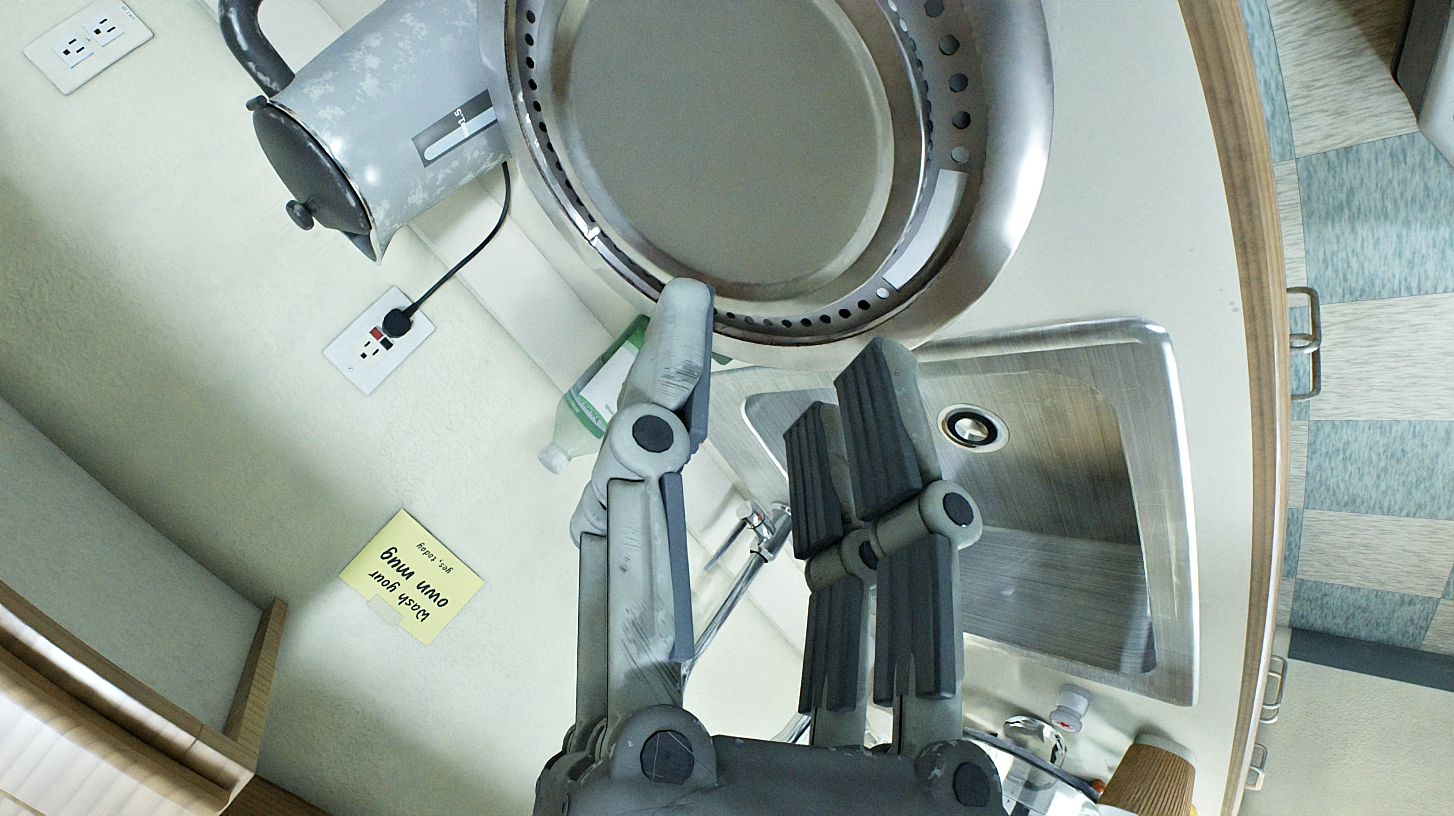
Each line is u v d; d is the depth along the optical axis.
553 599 0.688
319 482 0.554
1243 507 0.269
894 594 0.107
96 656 0.231
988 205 0.172
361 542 0.577
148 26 0.442
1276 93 0.524
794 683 0.917
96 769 0.205
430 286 0.599
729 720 0.847
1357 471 0.742
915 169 0.182
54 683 0.212
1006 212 0.169
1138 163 0.199
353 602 0.574
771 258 0.277
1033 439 0.548
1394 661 0.839
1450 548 0.654
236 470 0.515
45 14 0.395
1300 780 0.872
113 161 0.442
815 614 0.135
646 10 0.206
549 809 0.084
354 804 0.578
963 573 0.703
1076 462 0.526
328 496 0.559
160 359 0.477
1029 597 0.611
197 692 0.314
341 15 0.496
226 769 0.249
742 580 0.696
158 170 0.463
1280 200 0.606
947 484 0.107
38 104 0.404
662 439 0.098
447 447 0.617
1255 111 0.152
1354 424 0.704
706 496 0.772
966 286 0.203
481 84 0.332
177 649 0.338
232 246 0.502
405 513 0.593
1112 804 0.489
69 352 0.438
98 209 0.440
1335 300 0.624
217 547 0.509
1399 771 0.722
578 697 0.109
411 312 0.568
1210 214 0.190
